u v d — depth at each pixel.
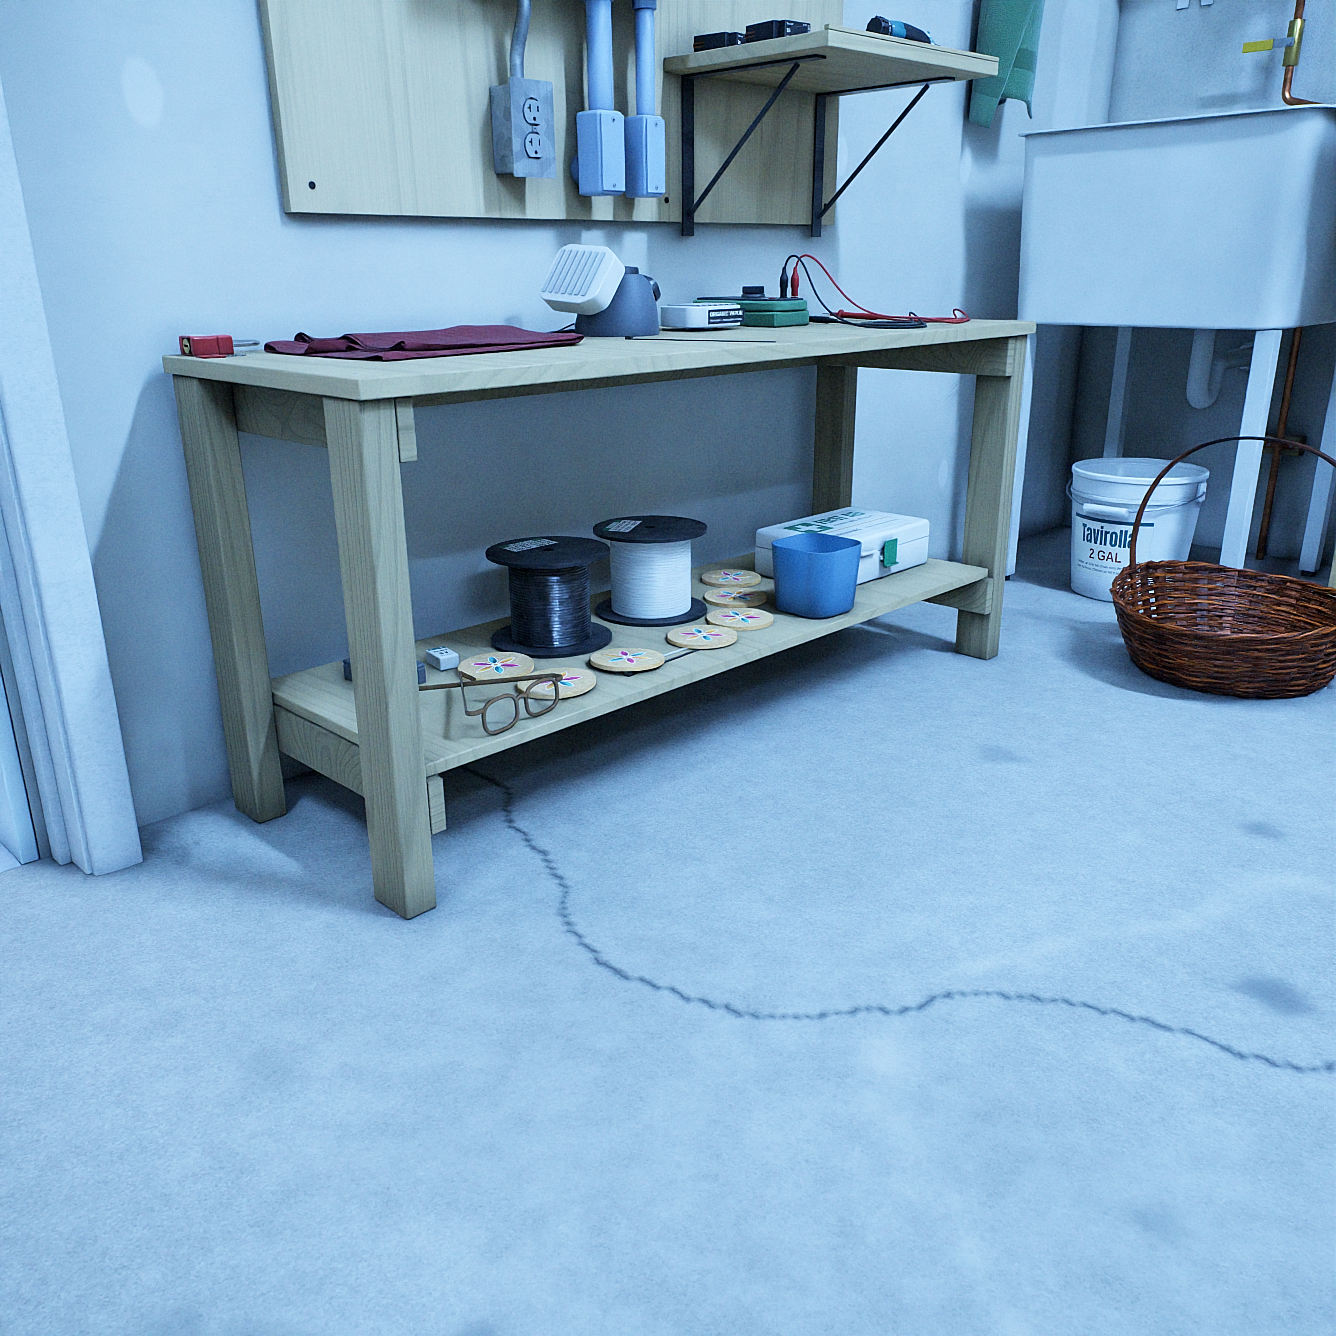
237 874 1.319
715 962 1.145
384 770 1.177
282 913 1.239
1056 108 2.524
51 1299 0.785
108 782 1.300
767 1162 0.892
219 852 1.369
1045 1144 0.909
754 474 2.096
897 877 1.299
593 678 1.417
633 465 1.879
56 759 1.297
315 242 1.422
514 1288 0.786
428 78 1.459
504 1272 0.799
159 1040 1.040
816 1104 0.952
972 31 2.252
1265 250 1.971
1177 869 1.312
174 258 1.311
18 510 1.186
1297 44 2.351
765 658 2.015
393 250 1.497
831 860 1.336
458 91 1.492
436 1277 0.796
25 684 1.271
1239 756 1.605
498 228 1.600
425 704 1.368
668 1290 0.784
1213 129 1.977
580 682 1.406
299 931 1.205
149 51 1.248
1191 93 2.552
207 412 1.275
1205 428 2.694
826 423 2.108
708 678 1.921
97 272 1.259
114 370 1.293
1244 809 1.453
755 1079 0.982
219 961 1.156
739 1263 0.804
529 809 1.467
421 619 1.656
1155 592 2.068
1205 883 1.283
